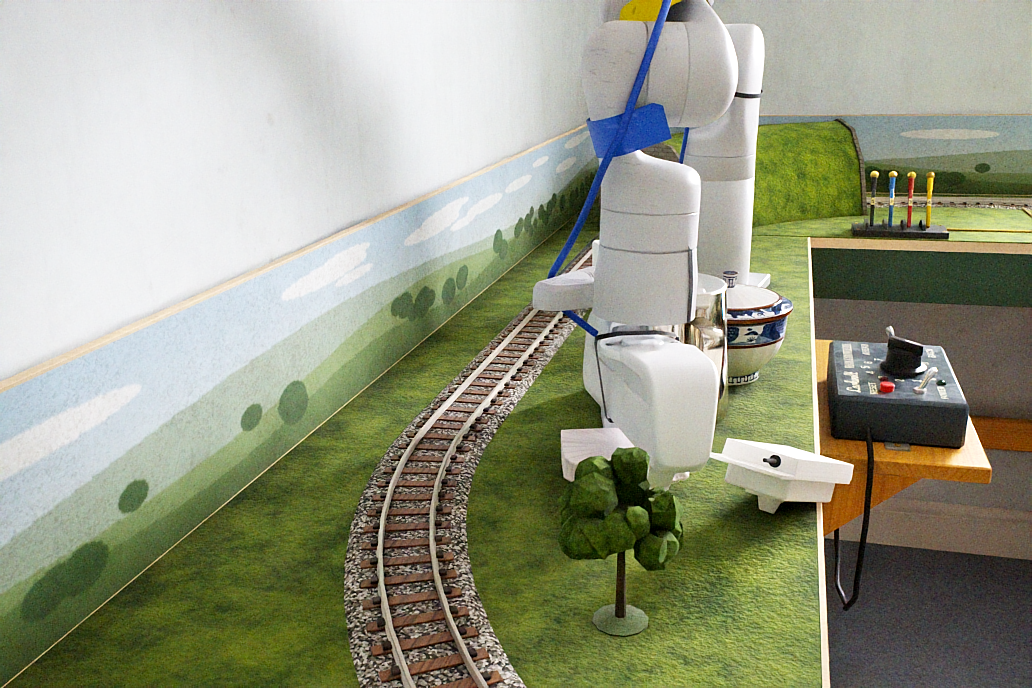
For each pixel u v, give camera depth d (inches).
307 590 24.44
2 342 21.85
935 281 63.38
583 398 36.85
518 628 22.64
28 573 21.50
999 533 87.76
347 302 36.37
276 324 31.36
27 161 22.22
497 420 34.68
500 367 40.14
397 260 40.79
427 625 22.62
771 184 69.16
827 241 64.40
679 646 21.82
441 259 46.00
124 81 25.24
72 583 22.89
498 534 26.94
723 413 33.65
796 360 40.47
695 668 21.06
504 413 35.37
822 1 78.25
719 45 24.92
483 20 53.41
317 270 33.87
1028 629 77.85
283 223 33.67
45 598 22.06
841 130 72.49
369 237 37.91
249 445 30.23
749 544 26.08
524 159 59.10
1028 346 82.49
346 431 34.32
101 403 23.47
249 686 20.85
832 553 89.87
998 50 76.02
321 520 27.99
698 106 25.27
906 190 80.04
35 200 22.53
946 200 74.36
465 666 21.11
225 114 29.82
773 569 24.84
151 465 25.52
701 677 20.76
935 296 63.68
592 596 23.85
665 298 26.39
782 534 26.55
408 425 34.65
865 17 77.78
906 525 89.88
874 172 65.11
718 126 47.18
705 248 49.21
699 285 33.56
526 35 61.98
